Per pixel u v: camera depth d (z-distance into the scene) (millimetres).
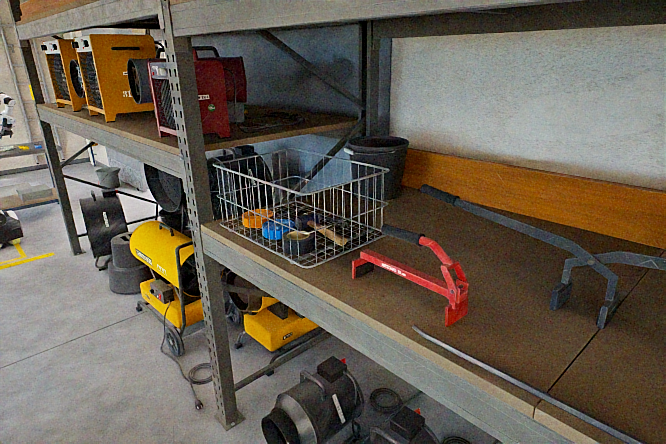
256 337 2619
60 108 3257
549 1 651
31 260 4006
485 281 1295
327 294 1245
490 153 2150
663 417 808
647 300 1181
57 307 3241
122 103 2516
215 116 1886
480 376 918
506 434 901
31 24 3009
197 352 2714
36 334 2928
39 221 4971
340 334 1242
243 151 3053
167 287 2830
